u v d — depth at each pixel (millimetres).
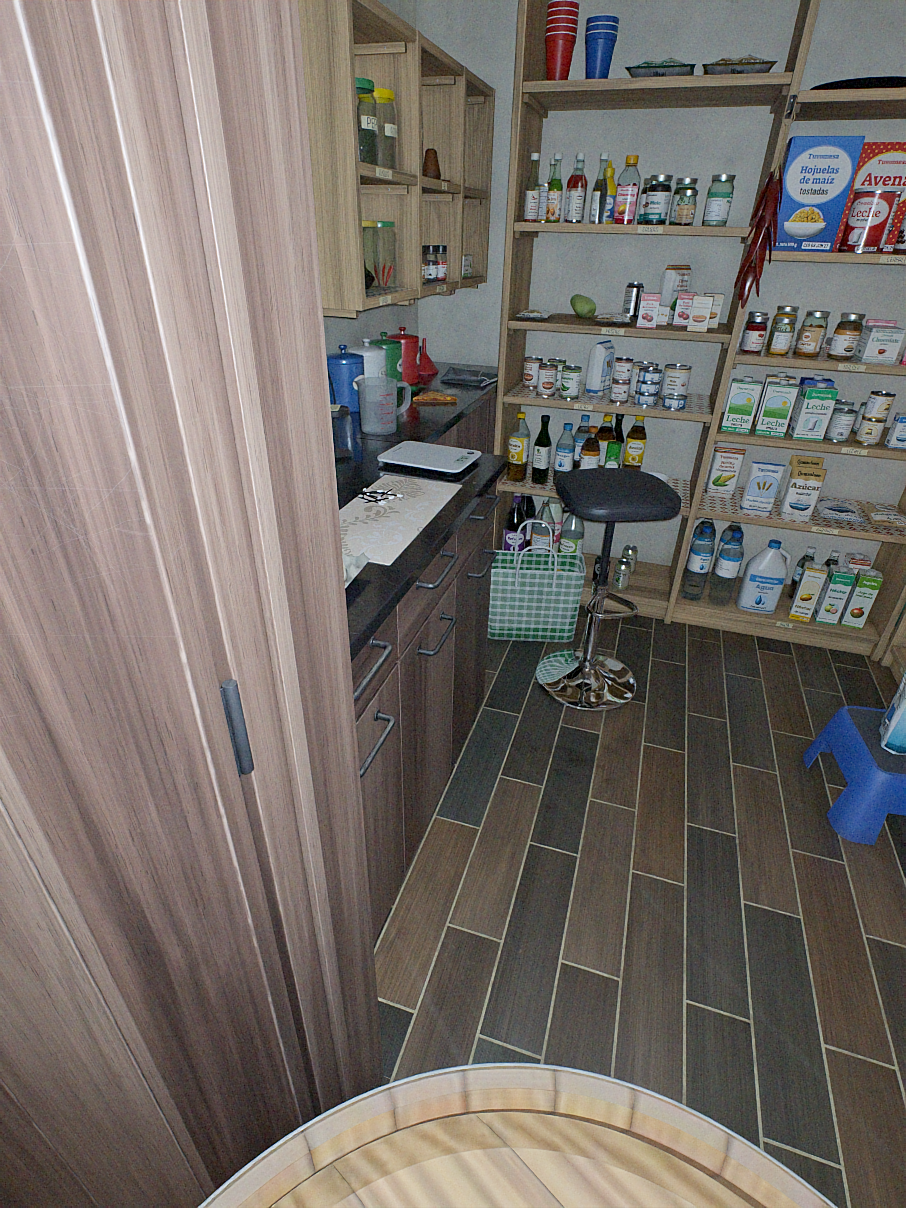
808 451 2455
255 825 565
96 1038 663
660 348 2437
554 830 1698
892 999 1339
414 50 1585
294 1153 417
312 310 487
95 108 299
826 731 1864
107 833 488
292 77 414
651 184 1981
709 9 1934
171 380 361
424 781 1476
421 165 1724
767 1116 1155
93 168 287
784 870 1607
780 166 1745
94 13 279
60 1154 837
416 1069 1207
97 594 374
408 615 1143
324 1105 879
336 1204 424
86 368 306
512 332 2266
